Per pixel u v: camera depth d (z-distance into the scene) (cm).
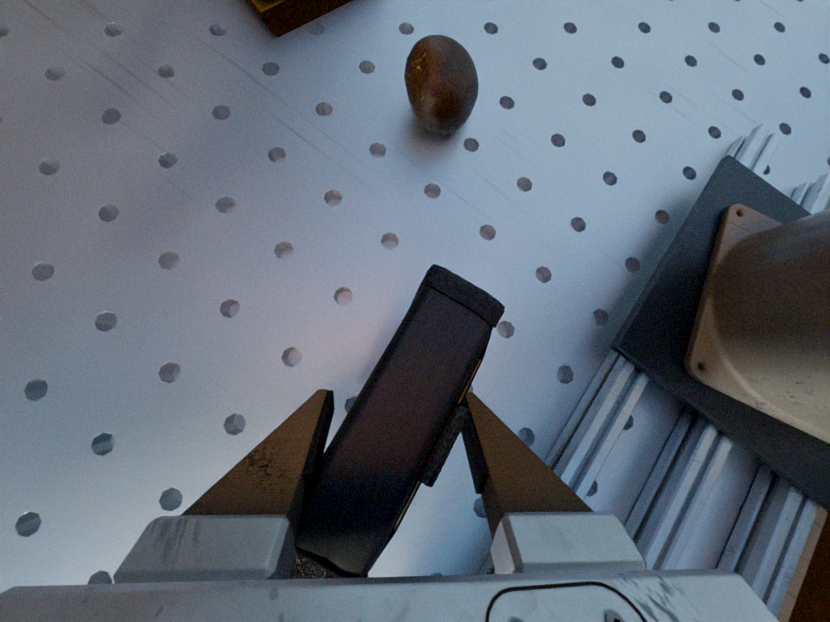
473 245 21.2
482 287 20.7
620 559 6.2
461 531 17.9
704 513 19.5
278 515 6.6
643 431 20.1
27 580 15.5
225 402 17.9
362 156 21.5
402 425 8.4
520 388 19.8
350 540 7.8
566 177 22.9
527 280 21.1
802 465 18.0
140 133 20.2
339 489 8.0
